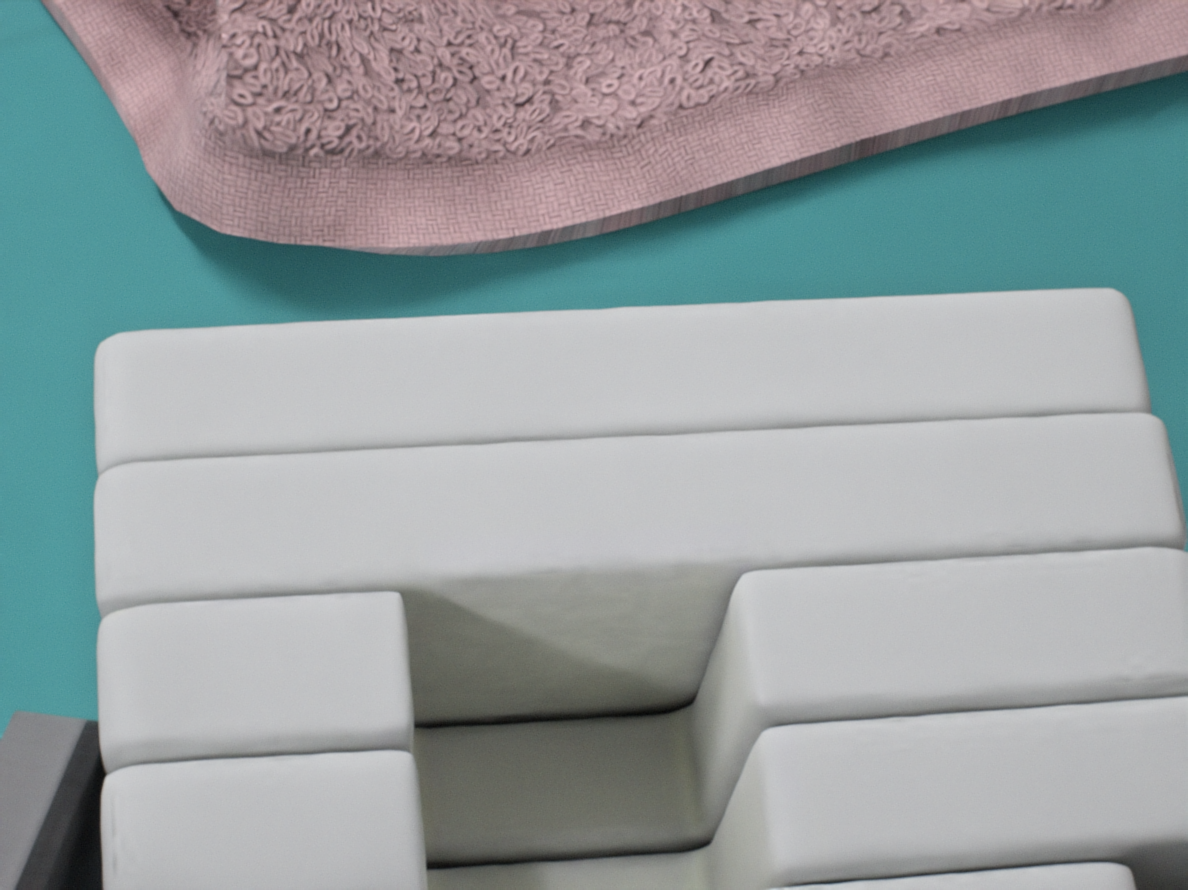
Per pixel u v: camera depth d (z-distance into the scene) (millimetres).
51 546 281
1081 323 189
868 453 181
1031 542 179
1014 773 170
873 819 168
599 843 196
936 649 174
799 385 185
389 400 182
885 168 307
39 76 304
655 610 183
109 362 182
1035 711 173
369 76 290
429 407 182
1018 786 170
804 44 310
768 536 178
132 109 297
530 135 300
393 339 184
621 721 199
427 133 294
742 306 187
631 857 196
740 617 175
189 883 163
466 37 301
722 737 183
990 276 303
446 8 302
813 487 179
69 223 296
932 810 169
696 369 185
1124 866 169
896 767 170
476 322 185
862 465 180
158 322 292
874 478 180
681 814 196
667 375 184
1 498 282
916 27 311
